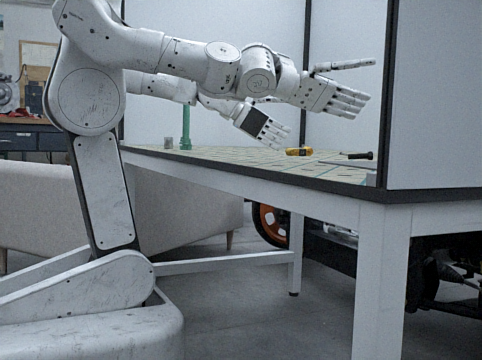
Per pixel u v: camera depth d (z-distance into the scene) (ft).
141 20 6.281
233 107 4.353
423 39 1.887
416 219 2.056
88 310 3.498
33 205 7.414
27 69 20.824
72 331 3.184
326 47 6.984
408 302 6.367
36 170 7.369
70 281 3.418
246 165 3.061
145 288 3.665
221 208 9.516
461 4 1.955
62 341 3.031
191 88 4.384
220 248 10.664
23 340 3.030
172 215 8.141
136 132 6.422
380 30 5.985
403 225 2.027
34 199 7.391
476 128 2.078
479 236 6.176
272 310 7.025
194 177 3.928
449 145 2.018
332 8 6.838
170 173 4.487
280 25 7.180
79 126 3.282
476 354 5.789
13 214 7.683
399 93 1.865
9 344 2.969
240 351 5.680
